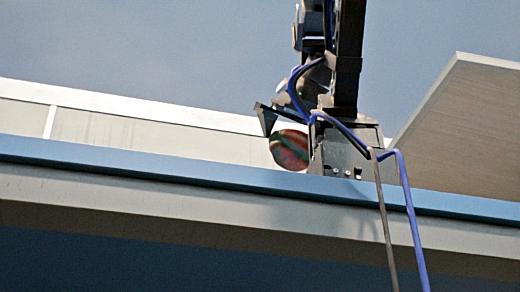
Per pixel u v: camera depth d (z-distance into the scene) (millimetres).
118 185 729
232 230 737
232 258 873
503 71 2123
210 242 754
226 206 745
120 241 836
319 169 834
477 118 2318
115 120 2823
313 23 1191
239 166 773
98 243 838
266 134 1213
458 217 814
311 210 770
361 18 879
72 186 714
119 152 745
